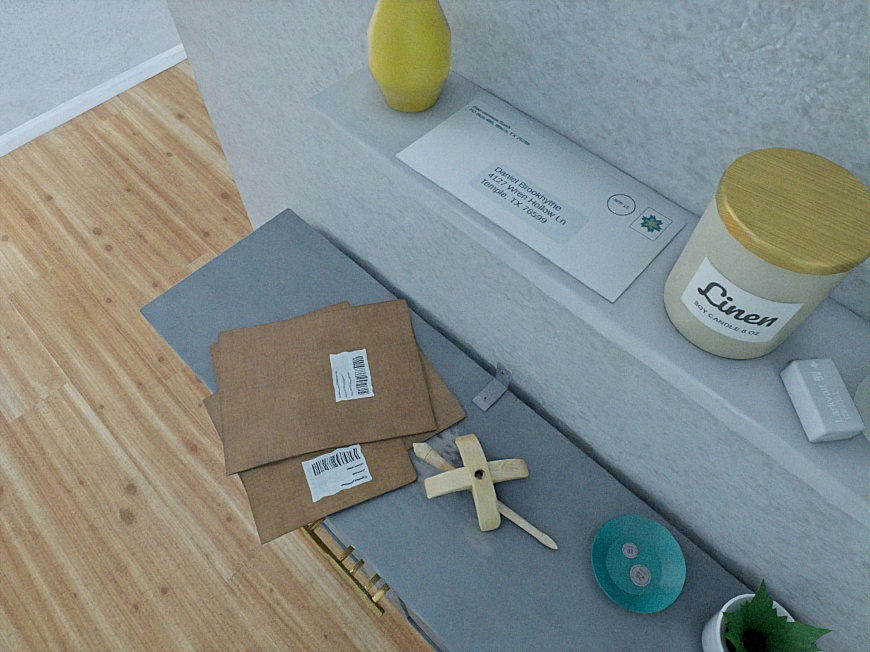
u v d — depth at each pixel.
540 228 0.414
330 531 1.339
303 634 1.362
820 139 0.329
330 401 0.780
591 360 0.649
